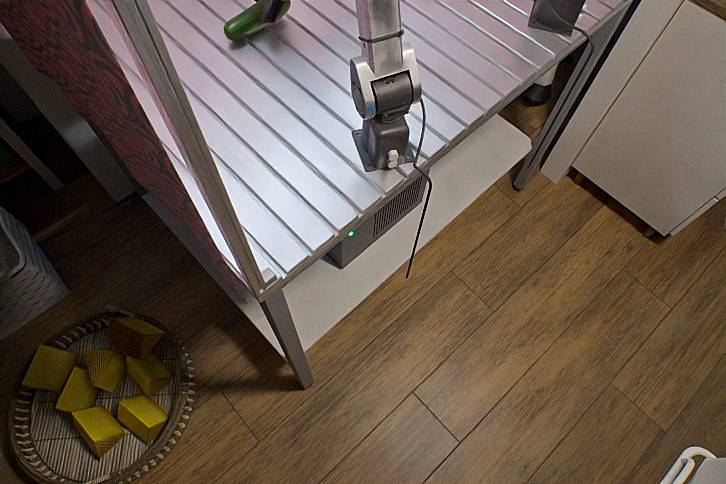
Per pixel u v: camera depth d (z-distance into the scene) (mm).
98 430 1312
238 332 1538
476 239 1715
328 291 1365
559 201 1798
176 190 455
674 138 1388
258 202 791
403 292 1616
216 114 861
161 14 972
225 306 1576
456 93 896
